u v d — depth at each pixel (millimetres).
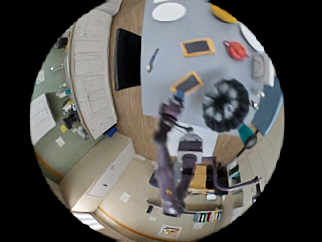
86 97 923
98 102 1197
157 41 258
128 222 590
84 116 959
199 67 266
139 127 1755
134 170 2047
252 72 130
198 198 1185
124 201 1133
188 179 321
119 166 1756
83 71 700
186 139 603
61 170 551
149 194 1424
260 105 193
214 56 207
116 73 342
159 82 377
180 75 321
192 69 284
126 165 2102
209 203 936
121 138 2108
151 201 1243
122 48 282
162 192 156
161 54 294
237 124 238
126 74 400
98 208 670
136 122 1708
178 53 266
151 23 196
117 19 515
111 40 855
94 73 912
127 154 2089
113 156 1557
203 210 802
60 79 530
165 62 311
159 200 1276
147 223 648
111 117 1588
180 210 128
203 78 285
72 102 740
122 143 1950
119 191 1364
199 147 498
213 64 230
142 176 1899
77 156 1134
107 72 1164
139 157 2482
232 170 1140
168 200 141
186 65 285
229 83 220
